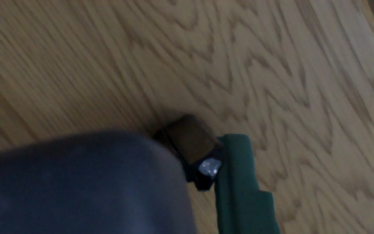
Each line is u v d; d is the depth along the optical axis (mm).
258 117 236
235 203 185
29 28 217
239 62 226
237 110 234
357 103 235
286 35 222
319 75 229
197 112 233
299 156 244
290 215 255
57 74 224
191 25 219
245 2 216
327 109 235
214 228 256
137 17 217
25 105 229
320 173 247
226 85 229
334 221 258
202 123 235
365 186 251
